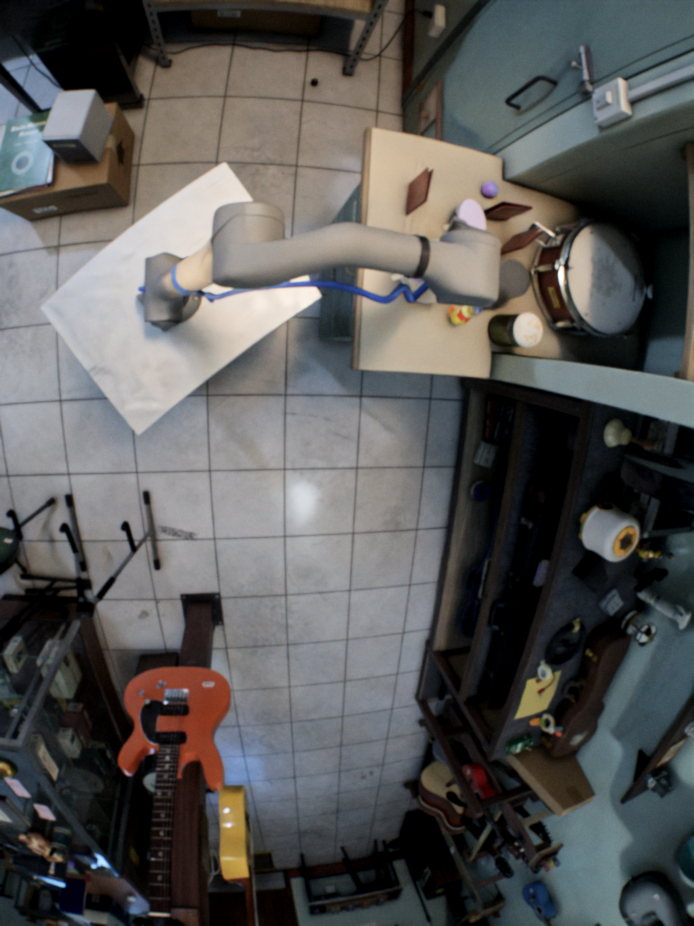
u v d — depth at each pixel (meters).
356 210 0.914
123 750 0.867
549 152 0.632
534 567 1.456
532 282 0.882
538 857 1.364
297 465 1.724
